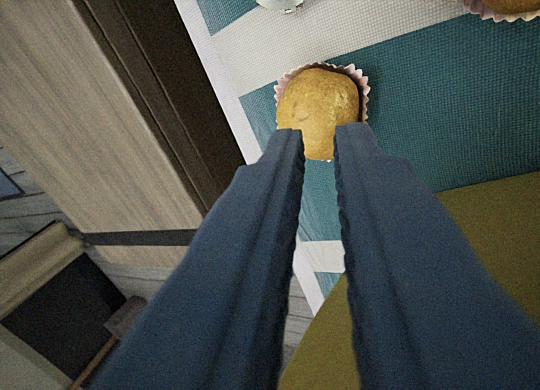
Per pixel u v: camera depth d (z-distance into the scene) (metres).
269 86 0.172
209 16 0.165
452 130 0.146
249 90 0.180
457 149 0.150
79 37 0.363
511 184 0.137
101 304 2.162
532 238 0.100
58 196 0.653
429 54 0.132
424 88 0.140
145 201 0.519
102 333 2.156
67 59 0.393
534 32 0.117
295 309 1.383
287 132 0.091
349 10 0.135
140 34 0.411
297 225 0.069
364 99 0.140
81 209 0.645
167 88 0.441
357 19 0.135
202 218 0.480
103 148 0.477
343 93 0.127
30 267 1.653
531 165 0.142
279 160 0.069
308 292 0.289
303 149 0.096
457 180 0.158
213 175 0.510
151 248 0.618
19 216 2.237
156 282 1.911
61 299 1.963
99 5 0.367
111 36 0.375
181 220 0.507
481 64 0.128
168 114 0.438
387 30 0.133
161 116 0.427
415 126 0.151
